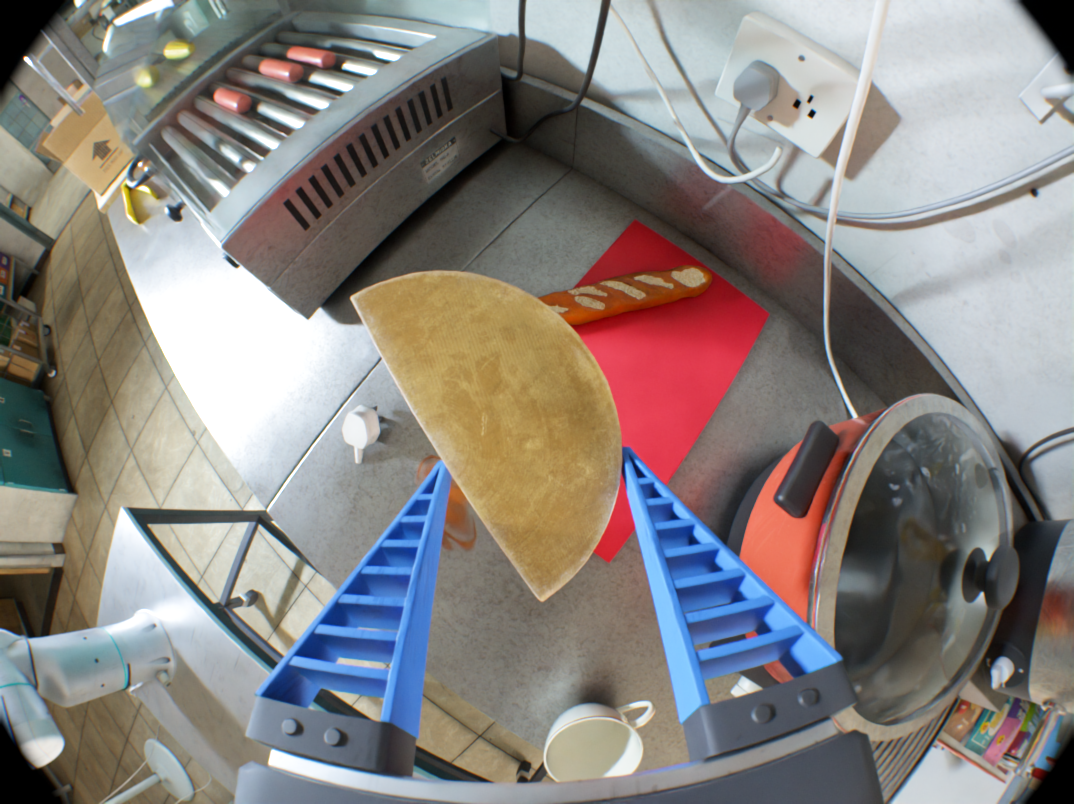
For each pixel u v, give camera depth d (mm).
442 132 376
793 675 80
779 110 229
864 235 287
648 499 126
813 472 224
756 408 397
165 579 486
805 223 334
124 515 510
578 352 145
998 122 105
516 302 144
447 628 348
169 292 445
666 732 317
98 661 285
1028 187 114
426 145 373
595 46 199
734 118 291
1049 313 152
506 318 142
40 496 917
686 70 276
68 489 1144
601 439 144
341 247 379
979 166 143
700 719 64
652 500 126
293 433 393
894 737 146
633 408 393
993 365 242
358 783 55
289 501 376
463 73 328
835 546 184
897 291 300
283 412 398
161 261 462
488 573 361
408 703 77
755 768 54
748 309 419
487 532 370
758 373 406
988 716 275
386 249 444
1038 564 177
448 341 138
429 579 112
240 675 454
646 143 361
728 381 399
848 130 137
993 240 172
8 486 705
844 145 148
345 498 377
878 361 360
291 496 377
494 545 368
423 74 293
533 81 376
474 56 318
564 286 429
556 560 136
